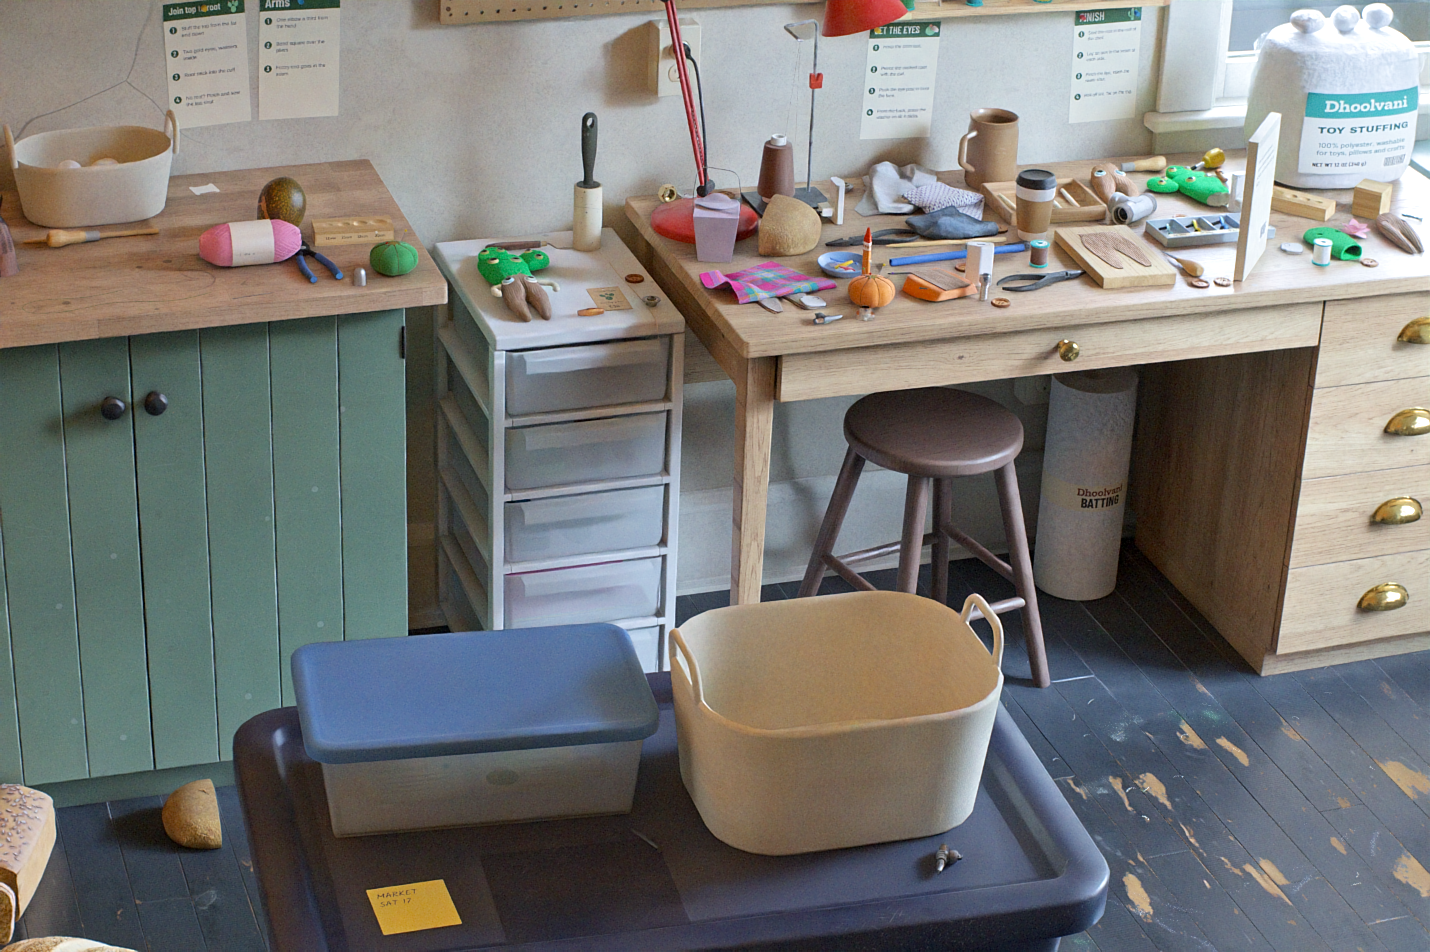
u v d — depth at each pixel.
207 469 4.089
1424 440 4.651
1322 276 4.454
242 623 4.214
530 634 2.955
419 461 4.763
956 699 2.950
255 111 4.408
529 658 2.913
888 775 2.794
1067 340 4.338
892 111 4.765
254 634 4.229
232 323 3.951
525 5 4.452
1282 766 4.559
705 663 2.955
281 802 2.843
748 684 2.985
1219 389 4.836
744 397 4.227
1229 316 4.416
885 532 5.103
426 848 2.804
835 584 5.063
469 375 4.448
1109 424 4.891
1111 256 4.434
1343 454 4.607
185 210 4.252
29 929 4.027
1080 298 4.330
